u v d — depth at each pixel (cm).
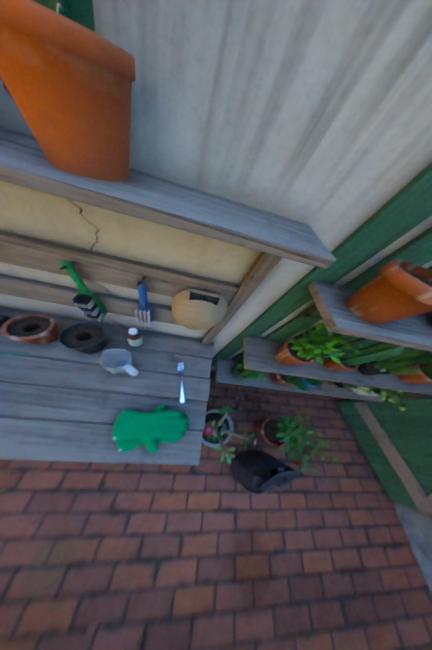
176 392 67.0
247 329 70.5
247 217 25.6
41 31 11.5
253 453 118.4
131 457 51.7
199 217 20.5
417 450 117.2
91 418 55.3
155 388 66.0
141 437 52.8
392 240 32.6
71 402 56.7
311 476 126.9
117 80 14.8
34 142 23.1
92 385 61.3
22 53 12.3
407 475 120.2
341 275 41.2
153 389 65.6
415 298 27.8
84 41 12.2
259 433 130.4
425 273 34.1
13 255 42.6
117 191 19.3
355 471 136.7
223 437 114.3
